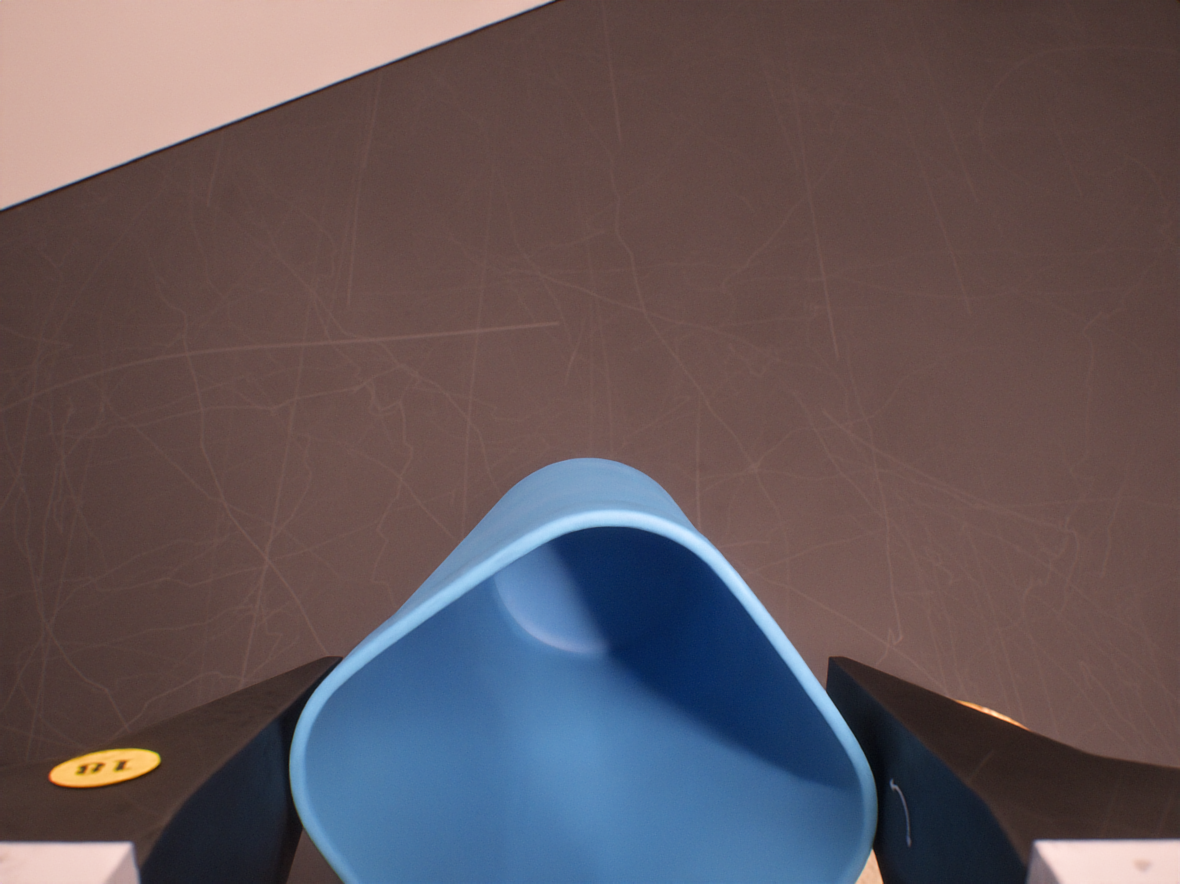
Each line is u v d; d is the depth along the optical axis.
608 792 0.162
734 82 0.470
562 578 0.207
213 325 0.388
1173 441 0.386
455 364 0.385
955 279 0.419
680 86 0.467
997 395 0.392
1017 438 0.383
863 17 0.498
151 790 0.084
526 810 0.156
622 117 0.455
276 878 0.107
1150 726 0.331
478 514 0.355
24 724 0.312
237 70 0.419
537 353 0.390
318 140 0.438
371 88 0.455
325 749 0.116
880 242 0.427
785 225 0.429
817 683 0.109
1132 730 0.330
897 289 0.415
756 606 0.107
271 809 0.105
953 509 0.367
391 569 0.344
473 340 0.391
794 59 0.480
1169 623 0.349
